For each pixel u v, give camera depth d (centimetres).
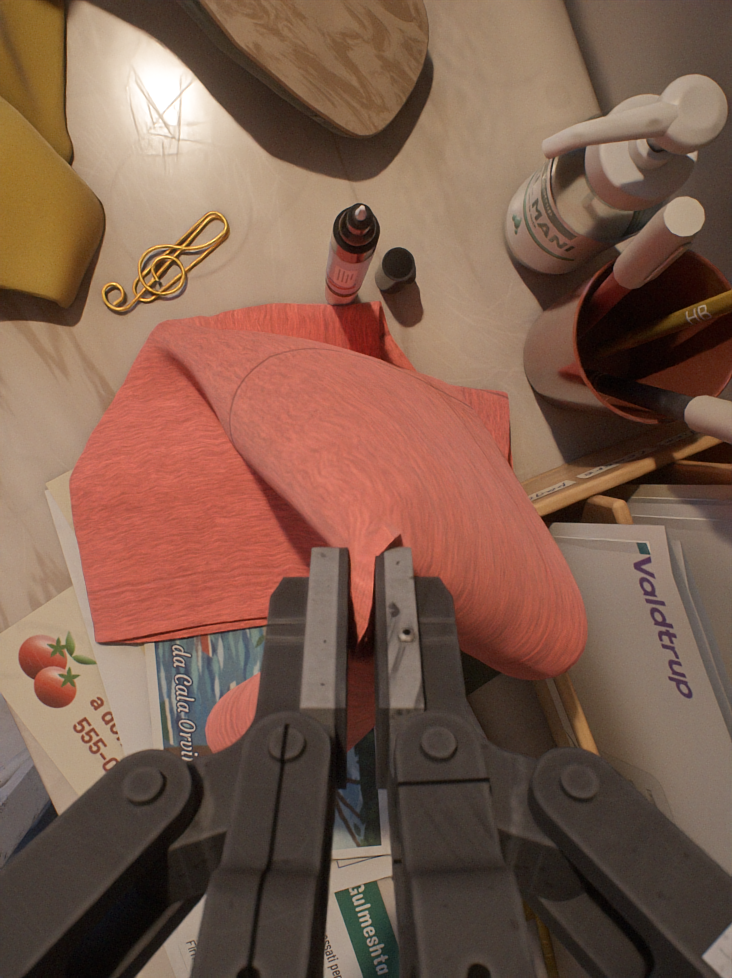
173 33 33.4
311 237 34.6
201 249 34.2
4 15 31.6
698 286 29.1
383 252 34.9
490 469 24.1
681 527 28.8
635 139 22.2
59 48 32.7
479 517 18.9
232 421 24.4
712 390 28.4
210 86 33.7
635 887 9.1
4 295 33.6
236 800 9.9
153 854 9.7
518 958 8.1
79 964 10.2
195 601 34.2
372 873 37.0
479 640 19.1
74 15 33.0
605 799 10.0
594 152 25.2
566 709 31.3
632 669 29.6
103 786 10.1
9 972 8.3
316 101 30.6
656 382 32.9
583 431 36.5
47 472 34.4
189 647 34.8
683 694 27.3
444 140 34.8
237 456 33.5
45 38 32.5
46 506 34.5
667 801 31.1
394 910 37.6
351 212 21.7
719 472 27.2
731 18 26.0
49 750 35.4
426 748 10.4
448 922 8.3
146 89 33.5
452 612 13.2
